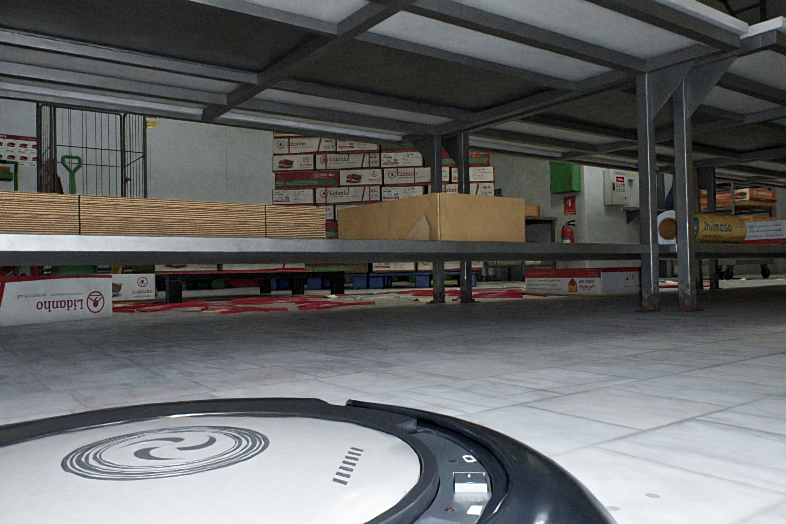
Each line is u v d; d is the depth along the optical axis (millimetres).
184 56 1986
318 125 2880
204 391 796
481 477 208
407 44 1864
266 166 9028
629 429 565
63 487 177
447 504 185
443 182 5861
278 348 1250
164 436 227
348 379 865
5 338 1591
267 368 983
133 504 165
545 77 2213
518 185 9181
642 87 2088
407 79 2269
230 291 6129
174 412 297
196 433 231
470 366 960
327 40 1764
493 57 2024
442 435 261
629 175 8719
